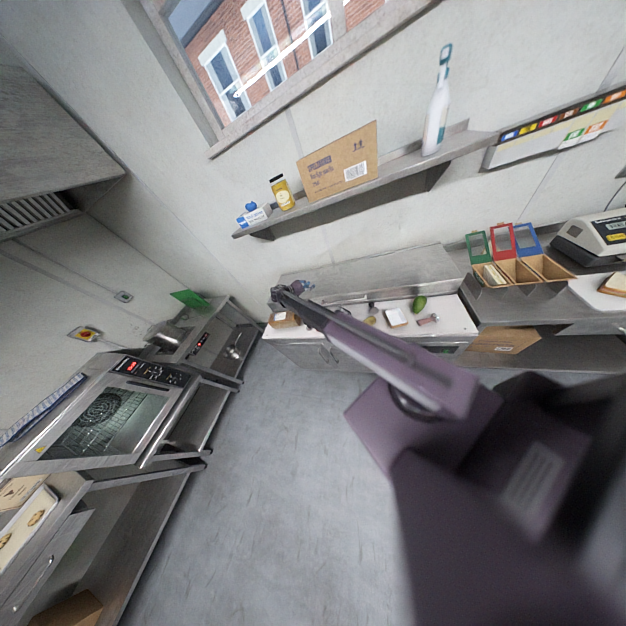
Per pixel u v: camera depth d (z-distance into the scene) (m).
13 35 0.676
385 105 0.665
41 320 1.135
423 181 0.838
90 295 1.338
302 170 0.707
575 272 0.715
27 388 1.072
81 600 1.043
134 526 1.259
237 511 1.248
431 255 0.976
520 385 0.355
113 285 1.462
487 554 0.059
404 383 0.323
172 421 1.297
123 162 0.996
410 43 0.552
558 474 0.269
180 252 1.554
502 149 0.661
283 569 0.994
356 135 0.588
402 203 0.932
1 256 1.029
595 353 0.994
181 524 1.318
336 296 1.063
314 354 1.298
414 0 0.483
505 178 0.780
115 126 0.864
